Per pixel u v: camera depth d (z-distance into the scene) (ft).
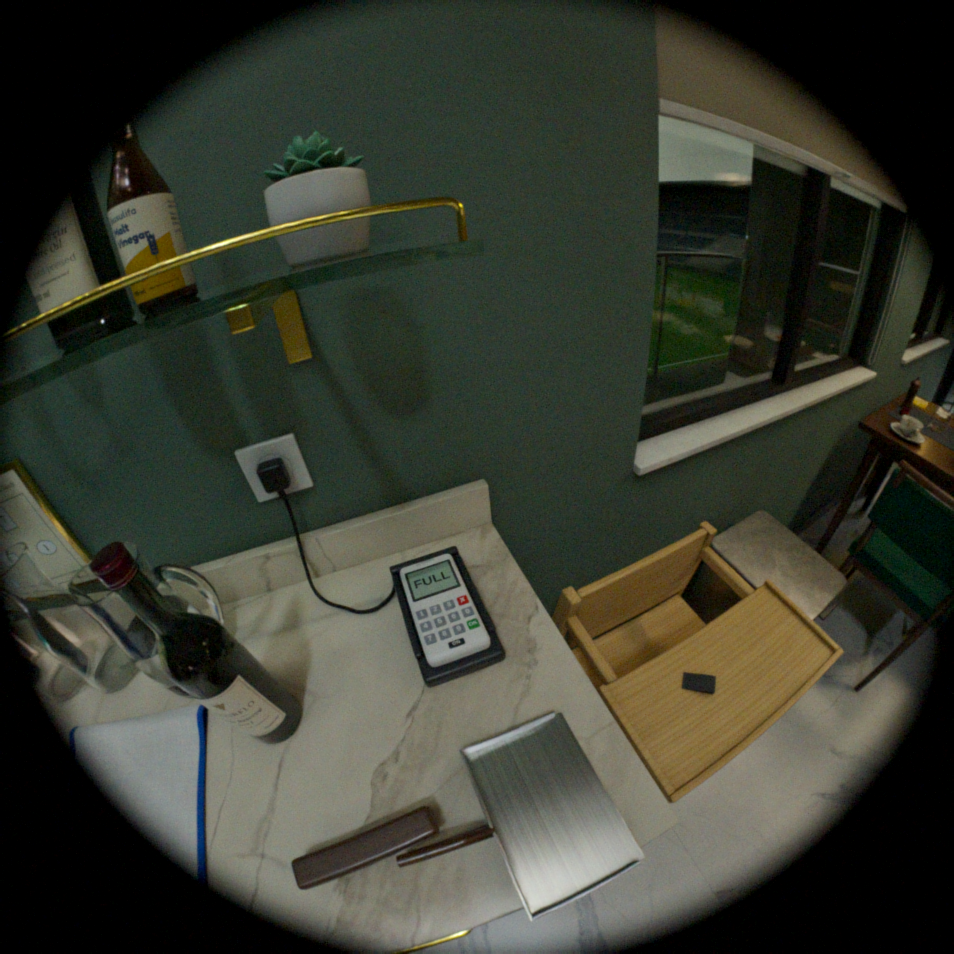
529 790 1.019
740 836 2.344
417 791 1.041
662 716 1.587
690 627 2.637
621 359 1.945
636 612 2.597
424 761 1.130
